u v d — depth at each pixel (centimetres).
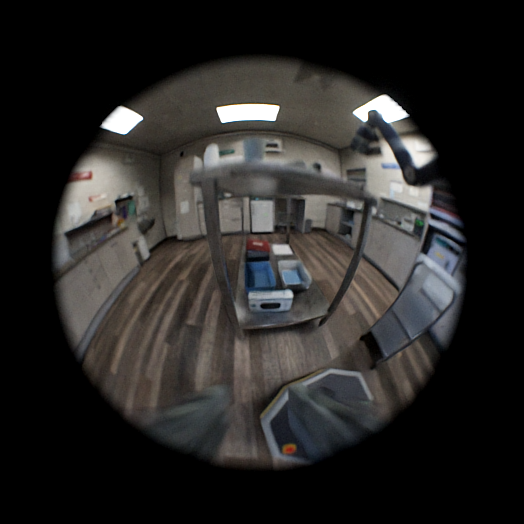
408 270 51.6
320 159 191.9
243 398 28.1
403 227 56.2
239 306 69.1
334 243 222.0
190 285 112.6
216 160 22.9
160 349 43.1
